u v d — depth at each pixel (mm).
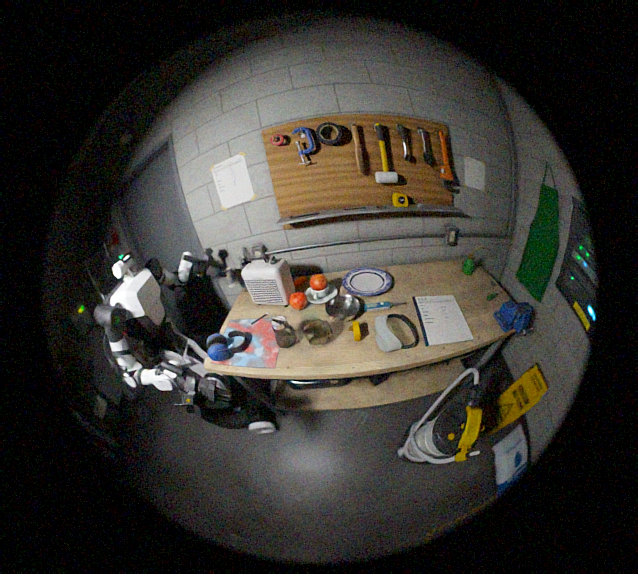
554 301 397
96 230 817
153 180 769
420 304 737
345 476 720
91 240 850
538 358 493
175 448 786
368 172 757
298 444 980
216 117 551
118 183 621
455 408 524
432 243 971
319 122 611
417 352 563
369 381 1121
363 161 725
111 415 538
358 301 785
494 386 870
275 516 418
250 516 378
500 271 1026
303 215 841
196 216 913
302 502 551
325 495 599
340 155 715
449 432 444
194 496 390
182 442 869
